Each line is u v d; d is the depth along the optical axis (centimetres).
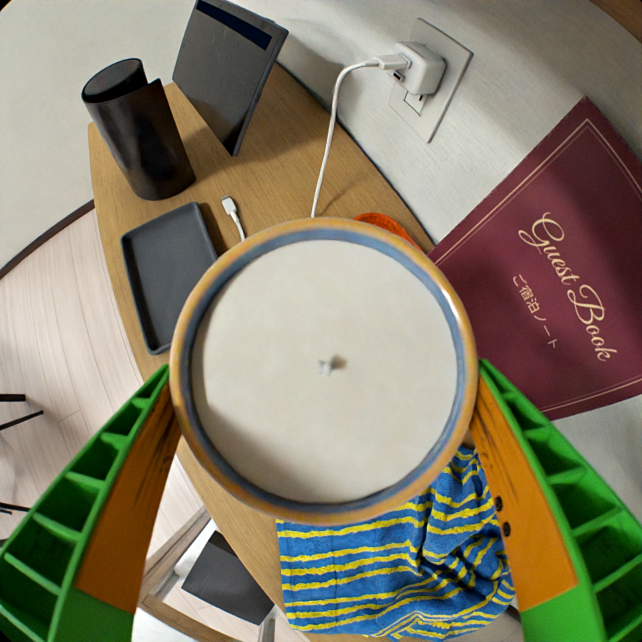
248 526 26.2
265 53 23.0
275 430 8.5
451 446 7.8
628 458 19.5
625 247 13.6
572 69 11.7
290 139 38.7
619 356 16.0
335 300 9.2
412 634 22.7
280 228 9.0
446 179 30.4
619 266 14.5
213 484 27.0
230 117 30.3
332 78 36.9
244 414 8.6
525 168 17.9
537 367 22.8
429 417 8.5
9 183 73.3
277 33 21.0
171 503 92.6
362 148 41.0
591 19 7.3
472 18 15.3
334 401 8.7
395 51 20.9
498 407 7.3
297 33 36.1
